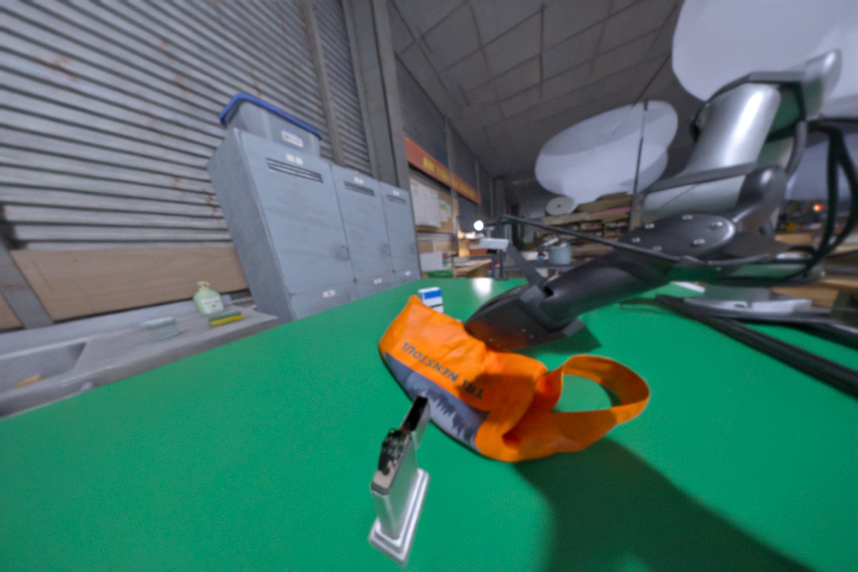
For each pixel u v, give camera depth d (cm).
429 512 13.6
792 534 11.3
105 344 60.8
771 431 16.8
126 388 31.8
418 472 15.0
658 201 20.2
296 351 39.5
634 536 11.7
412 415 17.4
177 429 22.6
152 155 89.1
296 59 143.3
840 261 332.8
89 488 17.1
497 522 12.8
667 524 12.1
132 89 84.5
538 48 246.8
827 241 26.8
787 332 31.2
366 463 17.1
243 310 90.5
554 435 16.3
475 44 235.2
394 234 151.0
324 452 18.4
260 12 124.6
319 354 37.4
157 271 85.9
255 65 121.0
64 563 12.7
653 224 19.1
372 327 48.9
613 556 11.0
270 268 88.8
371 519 13.5
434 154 332.7
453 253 388.4
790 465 14.4
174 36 95.4
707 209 17.9
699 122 24.0
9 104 64.9
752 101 19.0
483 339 28.9
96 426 24.2
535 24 219.0
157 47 90.2
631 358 28.2
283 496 15.2
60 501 16.3
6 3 64.4
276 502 14.9
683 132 499.1
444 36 223.1
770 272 32.6
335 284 107.4
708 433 17.1
